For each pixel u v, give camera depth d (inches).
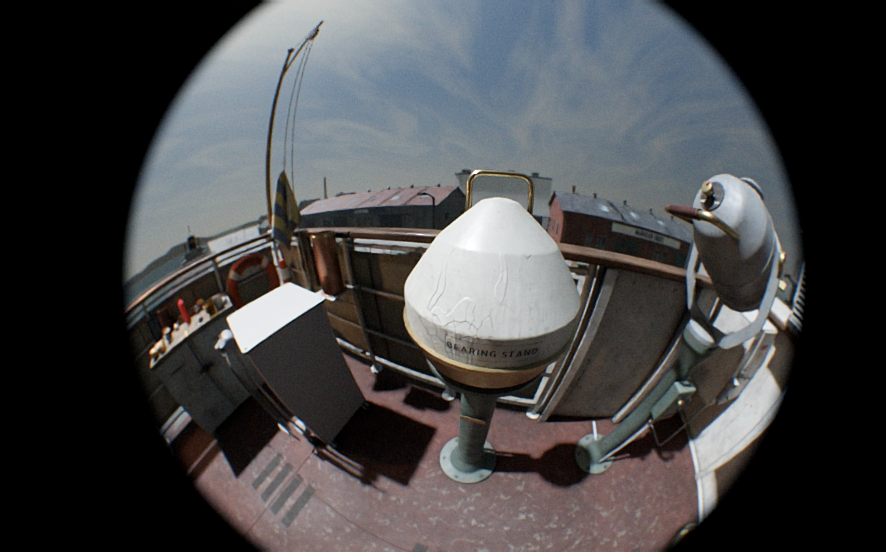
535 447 32.98
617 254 24.20
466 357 9.04
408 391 48.83
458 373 10.47
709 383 13.01
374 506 17.59
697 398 21.52
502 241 9.33
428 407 44.54
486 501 21.51
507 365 8.87
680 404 11.69
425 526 15.38
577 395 36.11
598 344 30.07
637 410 19.98
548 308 8.73
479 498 22.27
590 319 28.28
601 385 33.16
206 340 17.29
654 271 20.11
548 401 39.26
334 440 30.07
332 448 26.96
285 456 19.92
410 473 27.00
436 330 9.26
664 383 16.23
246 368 16.31
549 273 9.26
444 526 15.79
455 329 8.67
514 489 23.65
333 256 33.70
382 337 49.01
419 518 17.03
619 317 27.02
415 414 42.12
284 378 20.08
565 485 22.03
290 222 39.57
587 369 32.74
